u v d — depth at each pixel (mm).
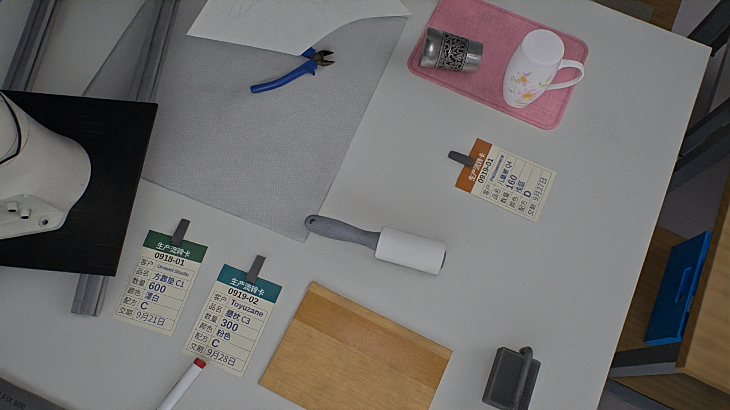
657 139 922
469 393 779
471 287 831
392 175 892
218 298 817
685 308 1327
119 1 1001
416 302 822
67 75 945
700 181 1824
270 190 878
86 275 796
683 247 1480
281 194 876
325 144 907
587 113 937
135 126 873
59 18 986
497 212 873
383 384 777
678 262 1468
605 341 807
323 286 827
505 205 876
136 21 984
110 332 799
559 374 790
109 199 830
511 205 876
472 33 986
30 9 991
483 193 882
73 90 936
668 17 1830
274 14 811
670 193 1807
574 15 1007
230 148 902
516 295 828
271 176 886
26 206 777
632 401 1413
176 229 846
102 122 875
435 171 895
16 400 761
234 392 774
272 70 954
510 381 757
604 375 790
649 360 1024
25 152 711
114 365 783
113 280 825
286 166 892
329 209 870
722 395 1421
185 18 988
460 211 872
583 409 774
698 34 1401
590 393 781
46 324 801
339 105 933
